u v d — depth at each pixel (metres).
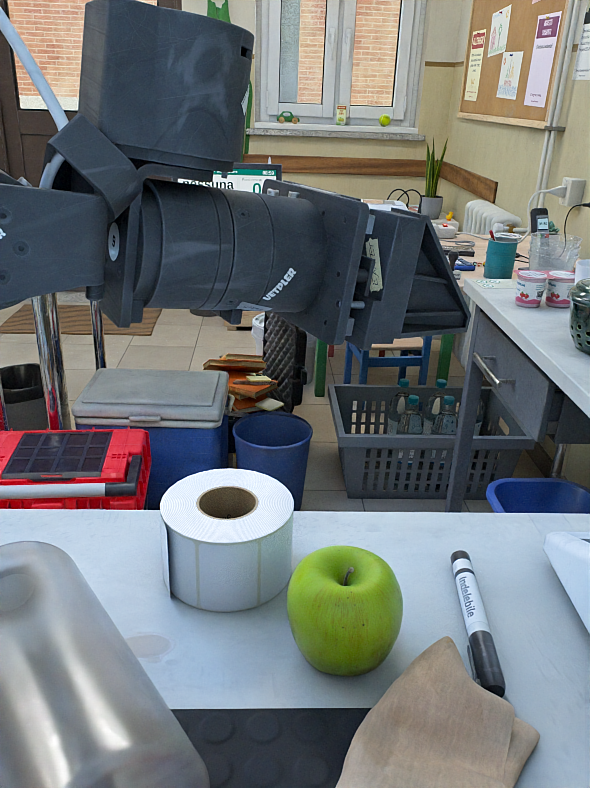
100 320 2.323
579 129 2.135
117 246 0.316
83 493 1.563
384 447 2.037
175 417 1.920
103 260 0.292
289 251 0.336
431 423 2.277
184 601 0.481
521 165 2.613
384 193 3.820
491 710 0.375
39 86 0.270
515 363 1.343
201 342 3.452
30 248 0.272
